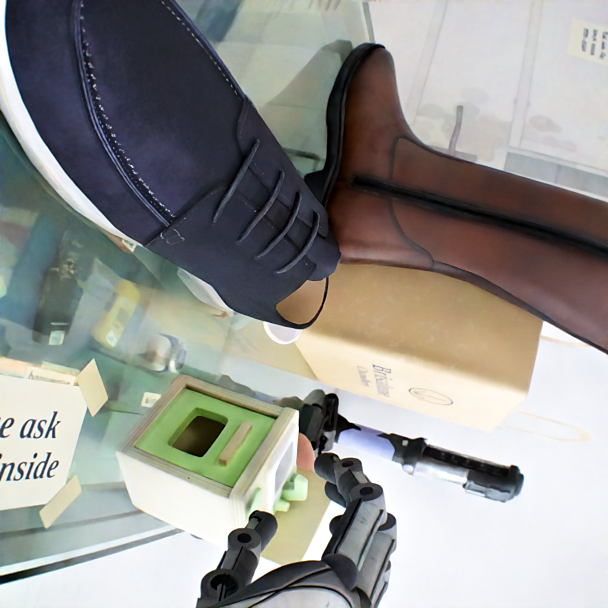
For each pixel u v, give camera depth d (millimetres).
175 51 201
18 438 232
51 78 163
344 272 603
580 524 868
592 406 918
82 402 277
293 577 182
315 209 305
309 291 398
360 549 209
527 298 458
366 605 201
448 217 476
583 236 432
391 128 515
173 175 224
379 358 566
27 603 1055
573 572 847
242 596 175
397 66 1315
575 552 856
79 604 1030
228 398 364
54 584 1054
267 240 275
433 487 948
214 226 252
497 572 881
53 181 211
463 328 555
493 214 465
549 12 1265
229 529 317
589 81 1190
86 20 158
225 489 301
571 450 907
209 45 231
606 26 1219
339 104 520
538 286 446
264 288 301
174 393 364
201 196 240
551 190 466
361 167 507
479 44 1282
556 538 872
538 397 946
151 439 331
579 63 1209
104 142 192
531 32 1256
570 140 1164
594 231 431
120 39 172
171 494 321
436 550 917
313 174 516
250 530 271
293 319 380
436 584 899
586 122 1166
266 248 275
